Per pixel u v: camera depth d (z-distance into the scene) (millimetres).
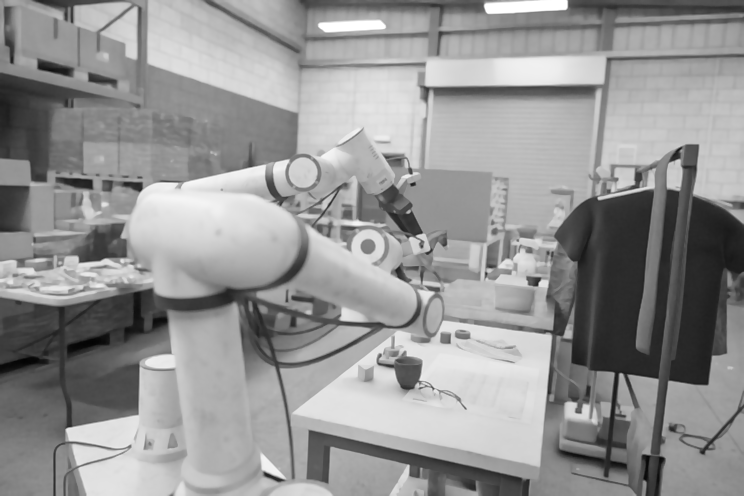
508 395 1349
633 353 2030
